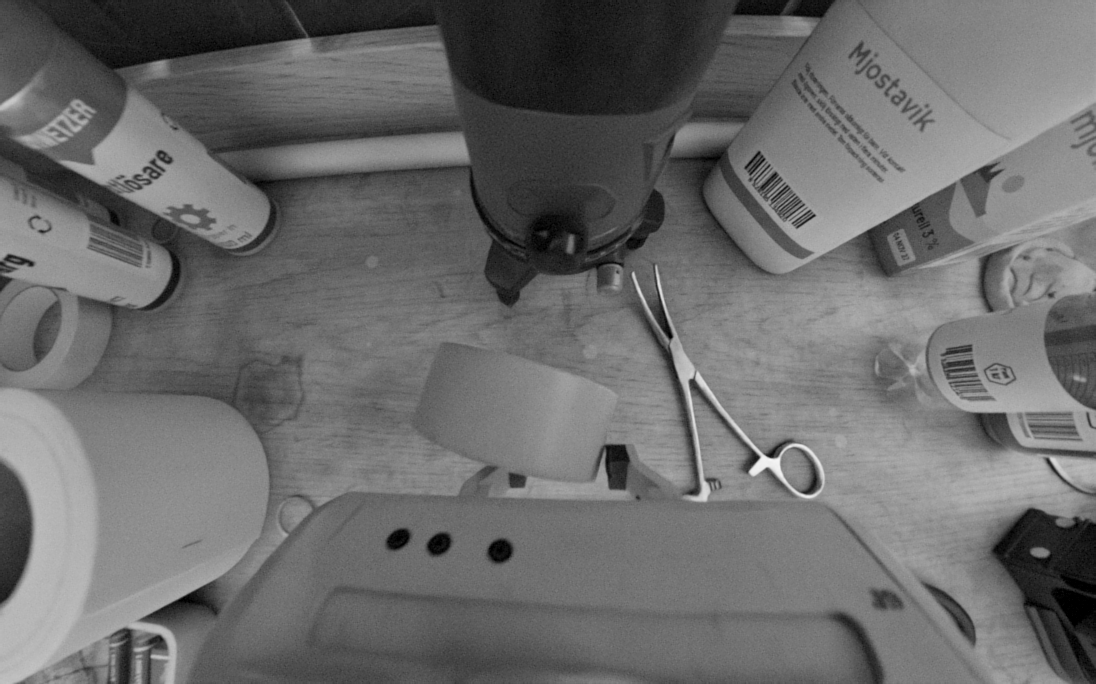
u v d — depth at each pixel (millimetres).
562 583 84
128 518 143
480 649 73
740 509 102
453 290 254
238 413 240
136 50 210
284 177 265
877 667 61
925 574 211
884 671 59
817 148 164
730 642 70
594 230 148
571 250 132
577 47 70
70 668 185
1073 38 82
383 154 252
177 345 253
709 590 79
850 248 252
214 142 275
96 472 137
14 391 141
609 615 78
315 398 243
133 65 219
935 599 200
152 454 164
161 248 249
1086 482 216
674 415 234
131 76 215
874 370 236
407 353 247
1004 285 231
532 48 72
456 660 71
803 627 71
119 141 156
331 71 223
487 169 126
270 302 257
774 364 238
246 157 252
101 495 135
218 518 191
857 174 155
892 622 67
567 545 95
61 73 127
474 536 100
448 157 255
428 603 84
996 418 213
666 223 259
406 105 255
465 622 79
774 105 173
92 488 133
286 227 267
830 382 235
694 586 81
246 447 223
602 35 68
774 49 215
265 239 261
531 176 114
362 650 73
